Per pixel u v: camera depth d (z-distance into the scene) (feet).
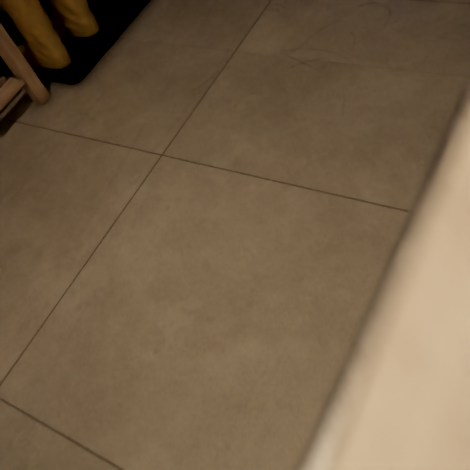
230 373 3.112
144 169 4.243
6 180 4.614
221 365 3.154
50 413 3.272
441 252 0.175
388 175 3.595
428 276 0.172
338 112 4.035
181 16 5.312
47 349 3.538
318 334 3.103
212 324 3.320
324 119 4.033
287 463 2.760
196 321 3.361
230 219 3.739
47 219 4.217
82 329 3.553
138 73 4.973
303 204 3.647
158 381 3.203
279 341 3.142
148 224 3.912
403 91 3.981
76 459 3.067
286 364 3.054
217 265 3.554
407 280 0.174
